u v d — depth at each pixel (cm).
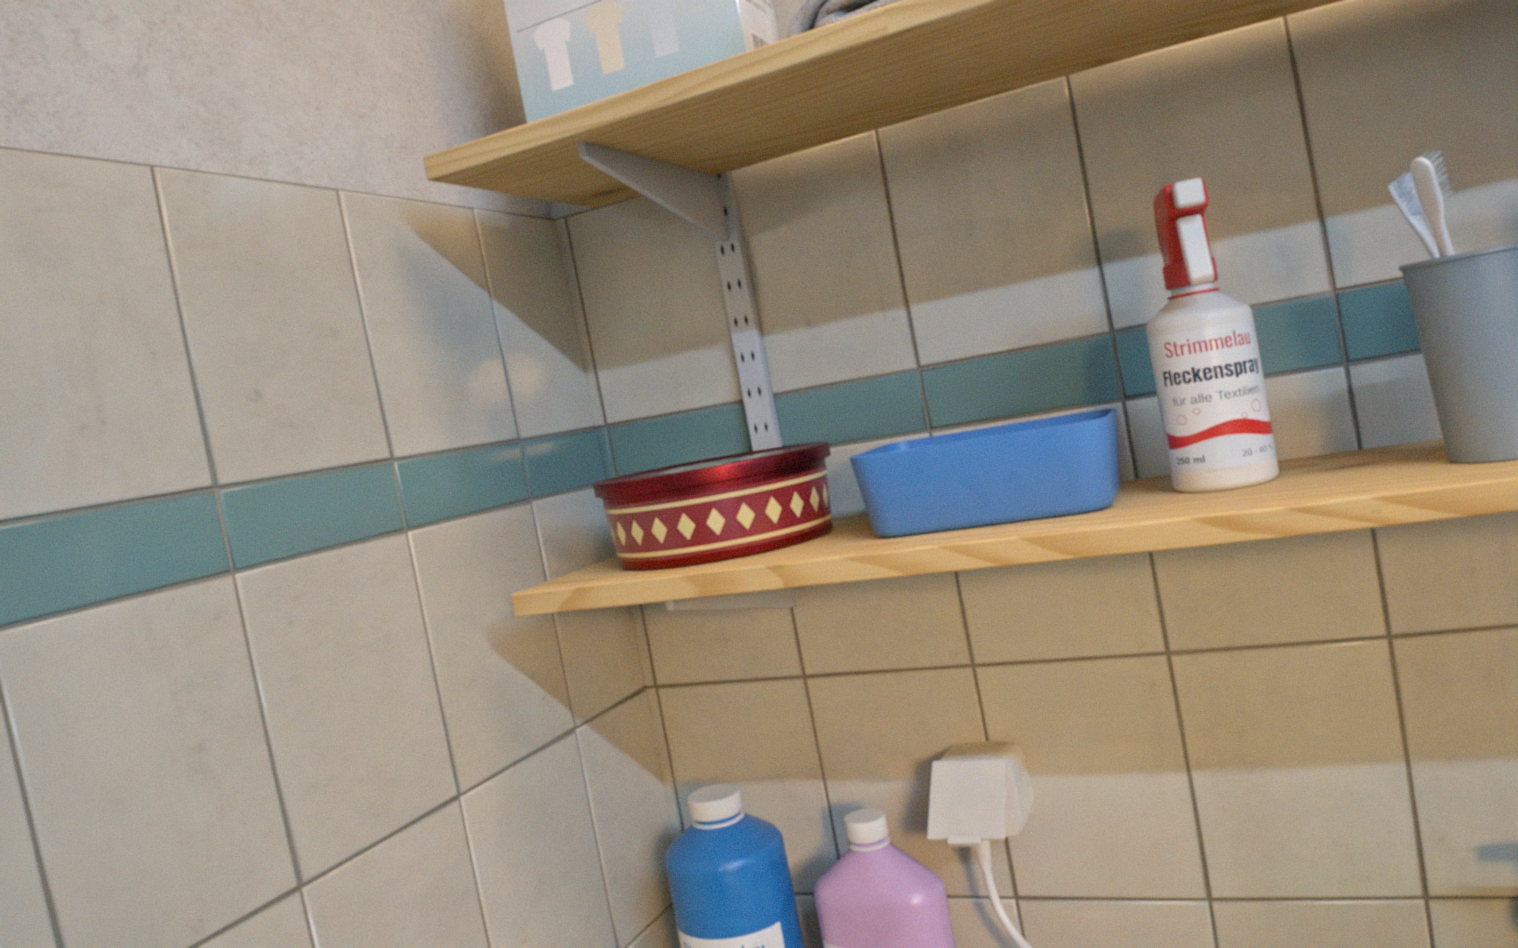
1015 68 81.8
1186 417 73.2
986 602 95.0
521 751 91.9
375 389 83.6
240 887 67.3
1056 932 95.7
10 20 63.1
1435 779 82.7
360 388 82.2
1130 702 91.1
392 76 91.6
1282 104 82.1
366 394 82.7
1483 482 58.8
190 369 70.1
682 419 104.8
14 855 55.9
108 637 62.4
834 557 74.1
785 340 99.7
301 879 71.4
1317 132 81.4
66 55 65.9
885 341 96.0
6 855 55.6
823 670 101.7
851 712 101.1
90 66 67.3
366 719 78.0
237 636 69.9
